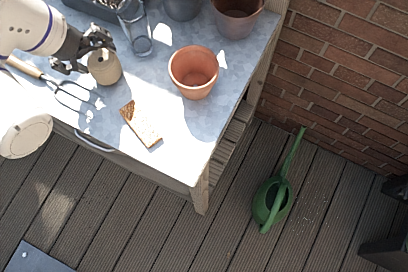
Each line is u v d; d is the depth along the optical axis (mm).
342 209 1666
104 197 1709
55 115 892
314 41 1092
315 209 1670
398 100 1144
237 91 901
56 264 1606
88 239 1650
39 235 1659
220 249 1625
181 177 837
